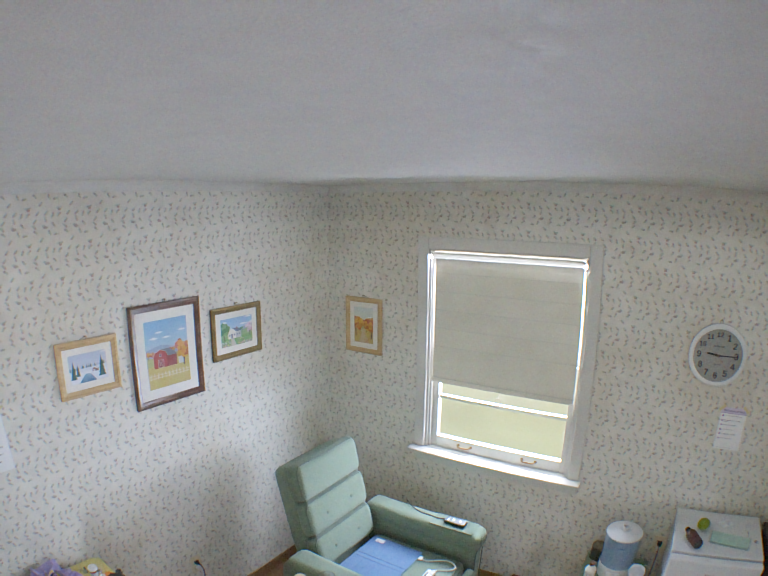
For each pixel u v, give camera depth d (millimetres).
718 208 1888
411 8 353
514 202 2467
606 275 2240
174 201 2210
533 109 713
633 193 2113
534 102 665
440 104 715
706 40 331
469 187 2584
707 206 1918
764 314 1799
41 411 1708
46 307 1724
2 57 352
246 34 403
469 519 2807
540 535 2548
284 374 2924
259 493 2796
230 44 427
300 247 2959
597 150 1111
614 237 2197
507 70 515
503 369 2604
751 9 249
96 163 1291
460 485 2820
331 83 595
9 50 340
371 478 3199
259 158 1443
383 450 3115
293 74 548
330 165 1723
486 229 2572
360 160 1559
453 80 573
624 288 2195
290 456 3010
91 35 353
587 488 2375
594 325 2282
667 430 2113
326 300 3197
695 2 267
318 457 2414
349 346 3156
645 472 2187
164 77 517
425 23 385
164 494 2233
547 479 2443
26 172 1314
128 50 408
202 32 387
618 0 295
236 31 393
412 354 2914
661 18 310
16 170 1230
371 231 2979
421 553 2422
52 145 892
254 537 2770
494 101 677
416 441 2944
